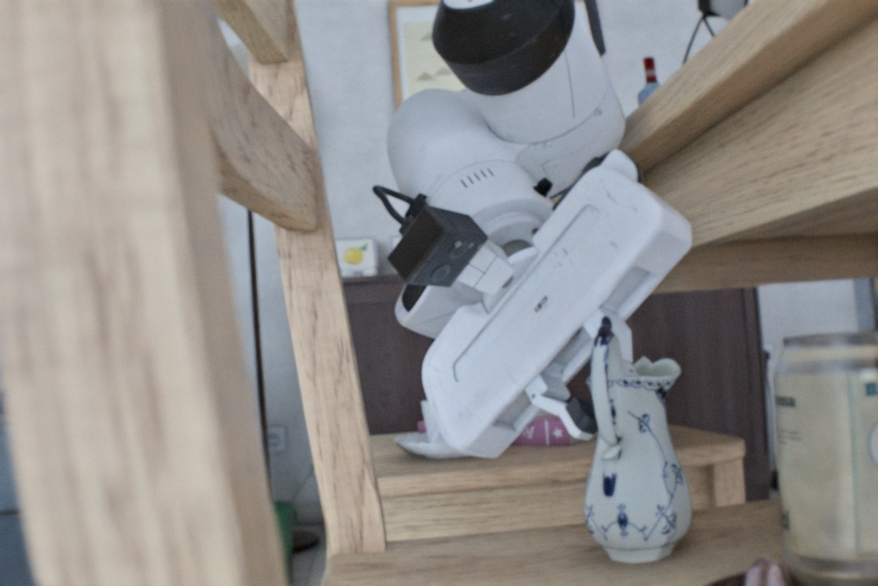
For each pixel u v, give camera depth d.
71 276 0.124
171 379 0.123
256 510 0.140
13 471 1.792
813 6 0.342
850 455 0.312
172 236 0.124
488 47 0.503
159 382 0.123
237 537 0.122
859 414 0.311
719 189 0.554
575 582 0.388
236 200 0.386
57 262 0.124
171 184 0.125
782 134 0.456
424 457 0.902
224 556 0.121
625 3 2.877
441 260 0.465
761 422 2.376
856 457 0.311
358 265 2.655
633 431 0.407
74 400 0.123
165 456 0.122
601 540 0.414
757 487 2.394
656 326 2.393
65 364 0.123
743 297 2.402
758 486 2.395
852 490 0.311
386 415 2.350
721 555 0.404
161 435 0.122
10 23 0.127
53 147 0.125
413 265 0.461
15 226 0.124
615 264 0.441
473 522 0.792
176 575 0.121
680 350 2.390
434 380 0.531
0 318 0.123
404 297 0.567
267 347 2.752
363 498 0.487
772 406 2.795
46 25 0.127
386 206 0.500
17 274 0.124
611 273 0.442
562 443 0.907
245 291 2.762
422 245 0.457
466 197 0.527
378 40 2.836
